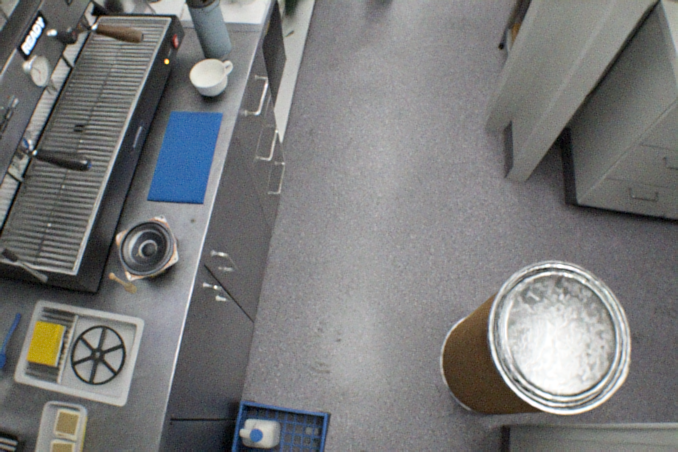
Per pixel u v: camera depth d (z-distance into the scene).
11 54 0.711
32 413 0.894
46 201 0.971
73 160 0.825
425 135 2.207
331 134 2.209
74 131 1.040
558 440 1.233
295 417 1.601
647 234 2.014
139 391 0.917
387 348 1.835
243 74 1.222
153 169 1.113
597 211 2.058
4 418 0.888
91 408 0.901
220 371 1.333
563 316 1.221
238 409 1.620
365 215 2.051
